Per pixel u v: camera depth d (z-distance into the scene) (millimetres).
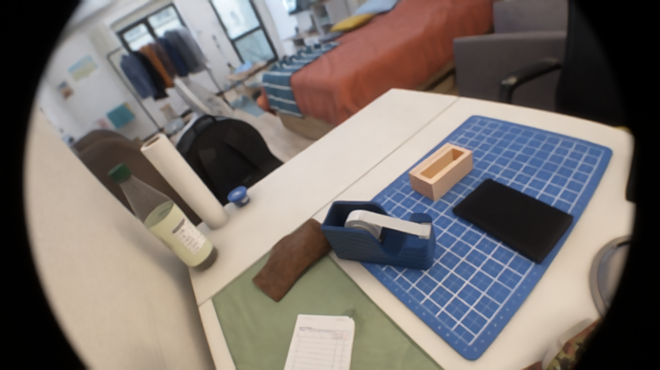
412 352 306
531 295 300
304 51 2503
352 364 319
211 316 453
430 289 354
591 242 311
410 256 366
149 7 4600
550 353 226
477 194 426
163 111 5077
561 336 237
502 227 365
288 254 473
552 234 327
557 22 1157
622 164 366
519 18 1310
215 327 432
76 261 301
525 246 332
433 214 447
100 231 406
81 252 324
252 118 3667
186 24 5078
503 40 978
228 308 453
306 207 588
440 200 464
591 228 324
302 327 373
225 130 910
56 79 4014
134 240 504
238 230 614
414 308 343
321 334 356
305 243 461
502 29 1429
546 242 323
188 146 847
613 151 392
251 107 4091
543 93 996
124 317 322
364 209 427
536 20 1239
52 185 343
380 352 319
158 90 3796
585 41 627
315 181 651
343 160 676
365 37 2206
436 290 350
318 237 458
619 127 585
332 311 384
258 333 397
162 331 381
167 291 490
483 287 328
